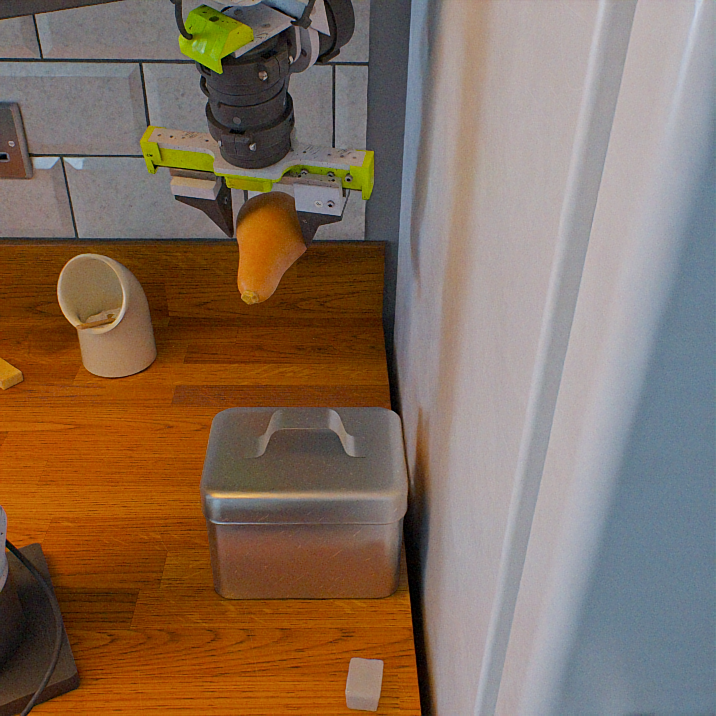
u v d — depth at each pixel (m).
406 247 0.815
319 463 0.610
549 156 0.280
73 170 0.897
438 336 0.570
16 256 0.947
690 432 0.231
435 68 0.588
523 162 0.318
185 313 0.997
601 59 0.235
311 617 0.632
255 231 0.682
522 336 0.319
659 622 0.280
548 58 0.281
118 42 0.822
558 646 0.289
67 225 0.936
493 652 0.394
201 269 0.963
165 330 0.974
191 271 0.964
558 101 0.269
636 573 0.265
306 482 0.592
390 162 0.911
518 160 0.326
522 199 0.319
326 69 0.844
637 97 0.199
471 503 0.435
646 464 0.238
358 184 0.625
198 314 0.998
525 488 0.332
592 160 0.252
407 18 0.825
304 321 0.997
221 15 0.533
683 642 0.287
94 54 0.829
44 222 0.932
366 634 0.619
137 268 0.960
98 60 0.835
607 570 0.264
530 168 0.306
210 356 0.930
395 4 0.817
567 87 0.258
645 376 0.220
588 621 0.279
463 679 0.460
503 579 0.364
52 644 0.589
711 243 0.197
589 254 0.236
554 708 0.309
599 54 0.234
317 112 0.868
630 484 0.242
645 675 0.298
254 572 0.625
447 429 0.525
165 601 0.642
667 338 0.212
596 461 0.241
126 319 0.853
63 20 0.808
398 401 0.910
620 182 0.211
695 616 0.279
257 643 0.611
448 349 0.521
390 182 0.925
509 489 0.342
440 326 0.559
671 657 0.292
